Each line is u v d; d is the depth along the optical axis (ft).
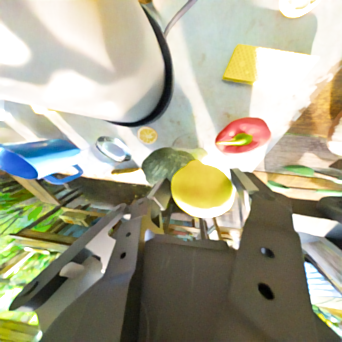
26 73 0.168
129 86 0.324
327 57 0.445
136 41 0.261
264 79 0.484
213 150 0.786
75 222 5.035
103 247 0.195
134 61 0.283
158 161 0.541
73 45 0.173
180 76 0.542
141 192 5.255
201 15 0.418
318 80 0.491
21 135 0.918
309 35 0.416
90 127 0.791
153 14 0.430
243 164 0.831
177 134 0.742
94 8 0.167
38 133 0.887
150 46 0.320
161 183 0.316
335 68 0.461
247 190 0.178
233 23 0.420
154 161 0.548
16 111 0.783
